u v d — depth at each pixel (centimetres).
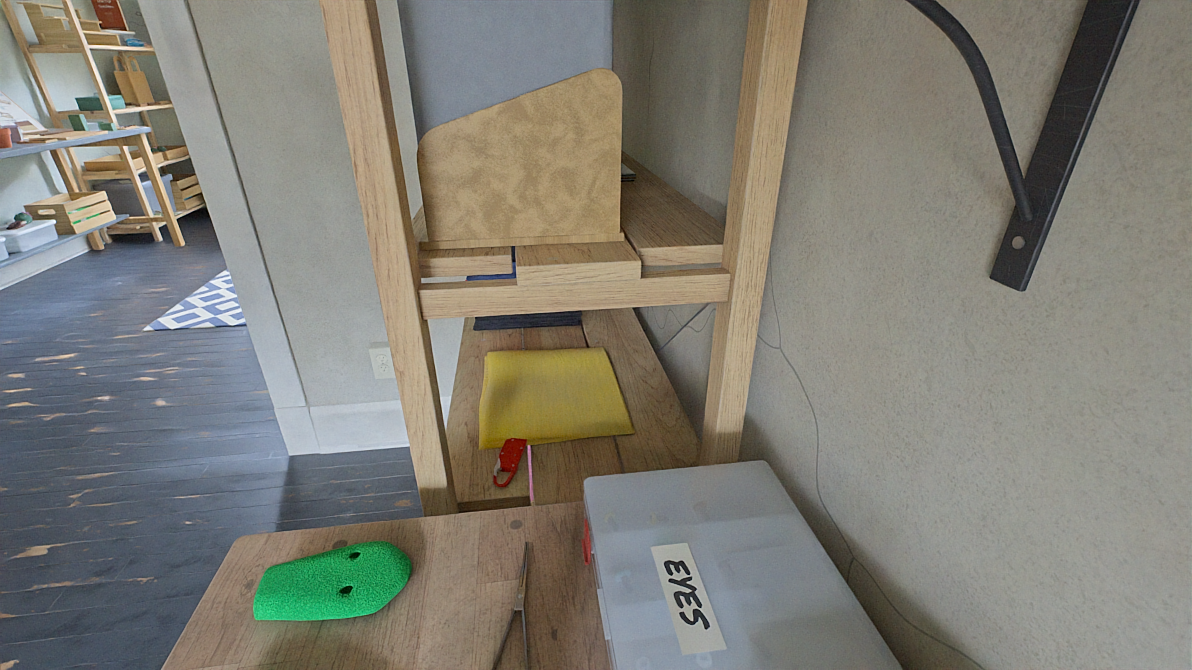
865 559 45.7
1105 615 26.4
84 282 354.1
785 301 56.5
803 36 49.6
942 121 34.3
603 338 106.4
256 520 167.1
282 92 145.2
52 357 262.3
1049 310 28.1
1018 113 29.1
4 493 178.4
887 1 38.4
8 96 361.2
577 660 39.6
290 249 164.2
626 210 69.1
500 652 39.7
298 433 191.3
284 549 48.8
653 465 72.6
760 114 46.1
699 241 56.8
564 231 55.7
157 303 321.7
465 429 80.0
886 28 38.7
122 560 153.9
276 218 159.6
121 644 131.4
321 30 140.0
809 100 49.3
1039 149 27.6
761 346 63.0
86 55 375.6
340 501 174.2
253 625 42.2
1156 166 23.0
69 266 382.9
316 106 147.8
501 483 69.6
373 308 176.3
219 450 197.8
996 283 31.2
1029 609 30.5
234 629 41.9
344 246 166.0
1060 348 27.7
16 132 310.8
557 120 50.7
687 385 93.6
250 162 151.9
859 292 43.9
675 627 36.7
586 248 54.8
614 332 108.7
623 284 52.8
